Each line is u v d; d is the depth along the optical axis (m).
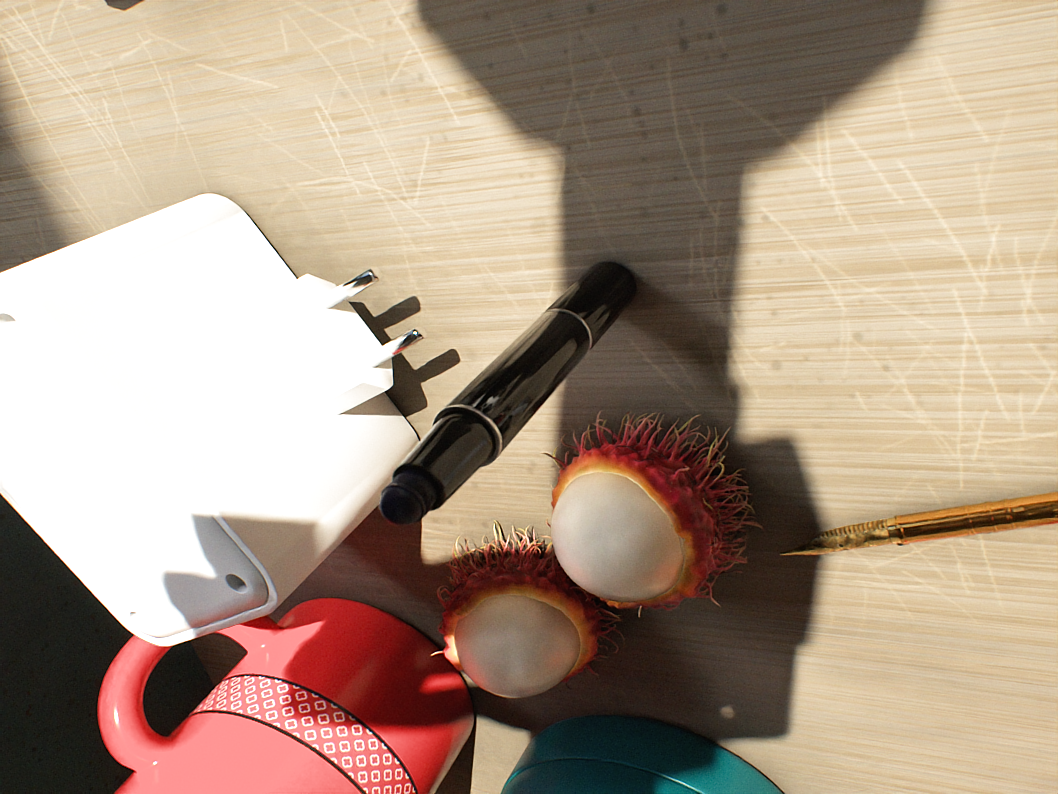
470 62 0.191
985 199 0.166
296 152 0.220
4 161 0.262
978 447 0.191
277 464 0.213
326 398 0.223
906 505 0.205
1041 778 0.230
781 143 0.175
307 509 0.214
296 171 0.223
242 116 0.221
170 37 0.217
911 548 0.210
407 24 0.192
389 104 0.203
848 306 0.186
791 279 0.188
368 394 0.223
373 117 0.207
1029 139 0.158
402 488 0.131
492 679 0.234
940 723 0.234
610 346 0.214
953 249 0.172
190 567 0.210
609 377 0.218
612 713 0.284
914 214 0.172
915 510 0.205
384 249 0.225
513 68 0.188
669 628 0.255
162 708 0.405
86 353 0.187
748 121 0.175
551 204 0.201
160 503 0.201
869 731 0.245
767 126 0.174
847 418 0.199
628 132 0.185
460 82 0.194
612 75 0.180
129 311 0.198
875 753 0.248
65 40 0.230
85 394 0.191
